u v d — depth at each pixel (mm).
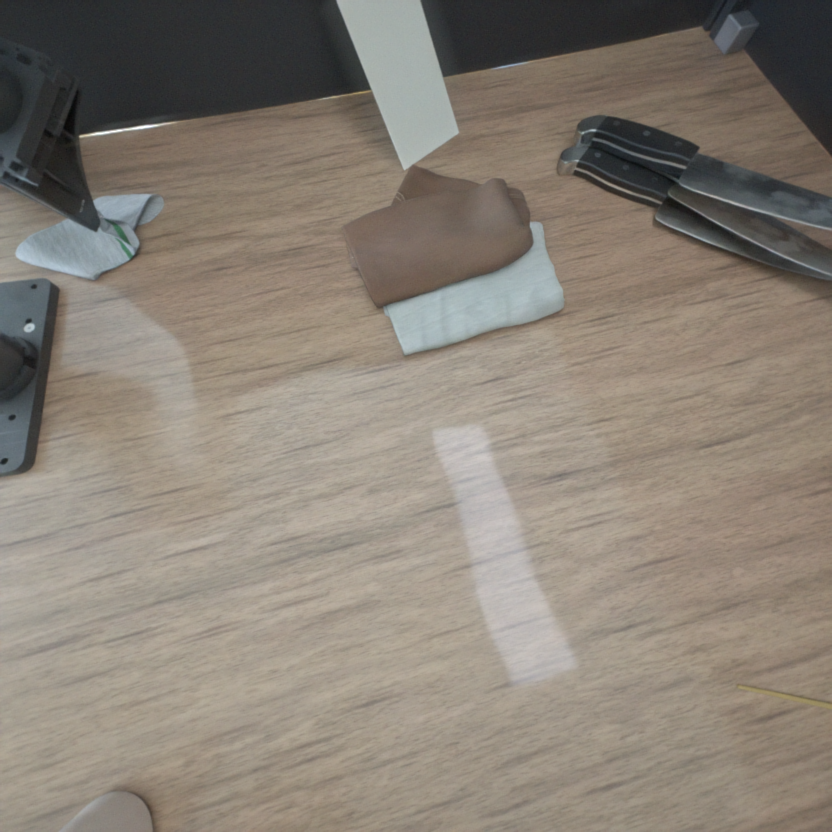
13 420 344
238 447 346
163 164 459
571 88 503
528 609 303
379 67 406
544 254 389
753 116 484
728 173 400
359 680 288
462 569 313
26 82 301
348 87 492
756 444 348
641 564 314
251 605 304
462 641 296
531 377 369
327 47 451
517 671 290
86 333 384
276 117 485
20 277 405
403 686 287
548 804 265
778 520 326
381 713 281
